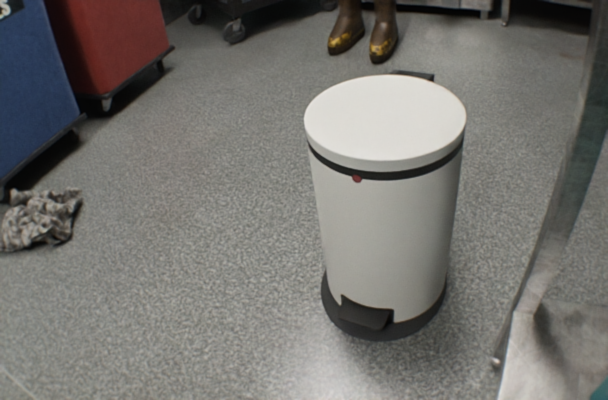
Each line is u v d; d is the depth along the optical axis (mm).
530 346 548
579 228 948
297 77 1767
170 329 878
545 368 513
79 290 981
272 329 860
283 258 1014
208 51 2136
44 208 1194
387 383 732
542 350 538
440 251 738
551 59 1688
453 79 1616
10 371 776
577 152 414
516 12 2182
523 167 1162
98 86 1587
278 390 746
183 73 1955
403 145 592
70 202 1224
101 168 1410
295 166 1294
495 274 892
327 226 742
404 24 2133
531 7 2244
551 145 1224
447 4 2084
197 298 942
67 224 1150
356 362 777
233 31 2108
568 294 808
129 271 1024
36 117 1313
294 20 2353
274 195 1200
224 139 1458
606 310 559
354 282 772
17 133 1252
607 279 811
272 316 886
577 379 483
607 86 358
